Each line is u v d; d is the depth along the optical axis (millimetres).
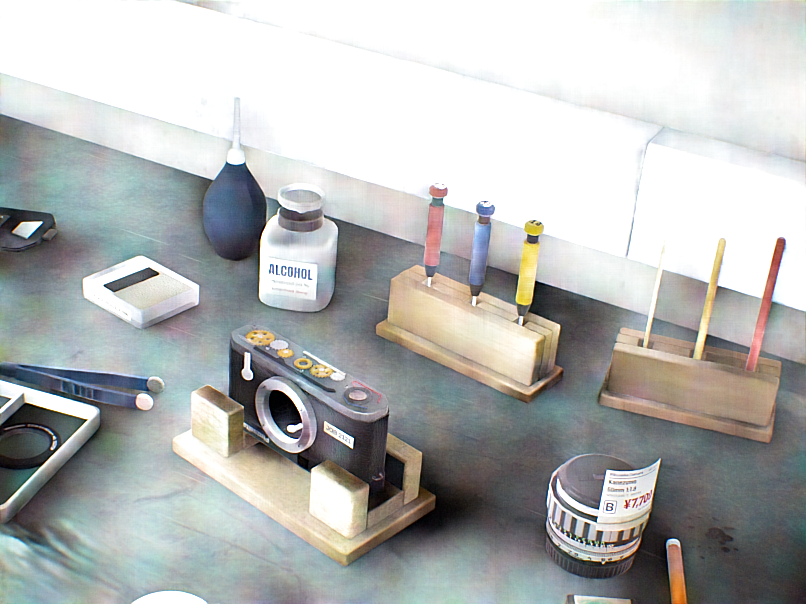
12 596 843
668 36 1093
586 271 1218
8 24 1358
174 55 1276
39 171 1362
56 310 1136
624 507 862
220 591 860
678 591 879
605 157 1110
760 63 1067
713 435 1051
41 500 924
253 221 1204
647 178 1101
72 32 1323
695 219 1096
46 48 1347
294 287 1150
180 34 1262
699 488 991
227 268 1220
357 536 898
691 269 1116
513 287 1229
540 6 1134
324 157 1243
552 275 1236
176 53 1274
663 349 1059
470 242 1263
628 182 1110
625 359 1056
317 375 908
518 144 1143
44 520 906
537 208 1160
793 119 1073
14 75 1383
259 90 1246
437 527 931
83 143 1427
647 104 1125
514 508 955
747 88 1080
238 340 940
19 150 1400
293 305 1160
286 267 1142
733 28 1065
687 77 1099
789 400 1102
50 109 1444
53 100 1437
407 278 1121
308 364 918
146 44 1286
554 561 907
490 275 1246
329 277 1160
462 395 1072
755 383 1032
